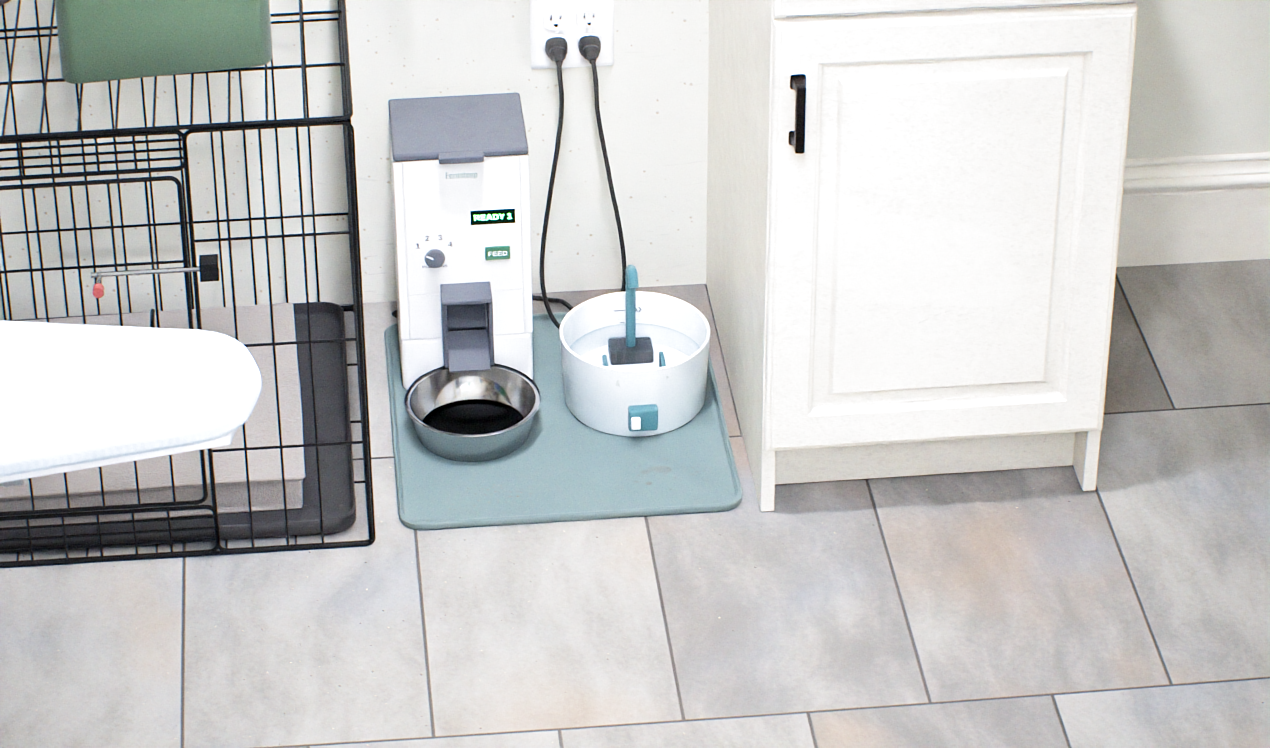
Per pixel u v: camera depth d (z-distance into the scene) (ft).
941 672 13.313
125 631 13.536
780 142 13.223
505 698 13.174
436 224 14.571
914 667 13.341
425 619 13.612
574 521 14.198
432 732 12.993
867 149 13.288
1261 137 15.746
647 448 14.643
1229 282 15.861
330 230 15.471
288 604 13.696
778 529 14.149
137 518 14.140
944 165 13.366
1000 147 13.349
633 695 13.191
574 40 15.060
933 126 13.264
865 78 13.137
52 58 14.837
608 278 15.775
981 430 14.075
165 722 13.037
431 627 13.567
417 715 13.082
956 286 13.681
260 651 13.427
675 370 14.563
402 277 14.696
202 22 13.126
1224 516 14.222
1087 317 13.827
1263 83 15.587
